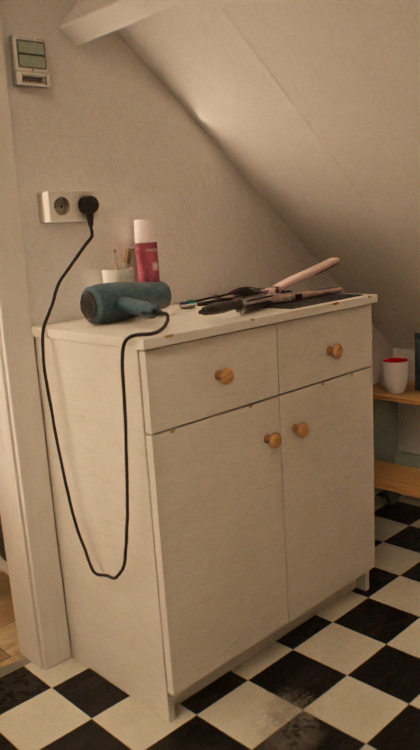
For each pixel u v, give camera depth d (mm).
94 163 1616
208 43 1528
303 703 1483
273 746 1362
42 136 1518
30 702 1537
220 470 1448
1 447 1581
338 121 1583
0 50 1415
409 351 2520
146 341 1264
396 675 1553
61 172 1560
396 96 1437
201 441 1402
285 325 1541
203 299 1846
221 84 1637
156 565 1380
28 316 1526
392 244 1949
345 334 1698
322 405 1663
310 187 1868
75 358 1444
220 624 1497
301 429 1570
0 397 1539
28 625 1659
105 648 1581
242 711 1471
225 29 1468
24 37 1442
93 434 1448
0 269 1469
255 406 1501
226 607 1505
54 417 1512
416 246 1908
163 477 1342
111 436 1403
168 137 1756
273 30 1413
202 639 1464
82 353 1422
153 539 1368
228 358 1430
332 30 1349
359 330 1736
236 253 1964
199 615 1450
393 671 1568
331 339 1661
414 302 2195
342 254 2116
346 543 1796
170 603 1389
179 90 1723
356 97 1489
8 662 1691
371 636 1709
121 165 1668
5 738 1425
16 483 1564
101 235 1650
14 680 1619
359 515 1823
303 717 1440
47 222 1521
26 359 1534
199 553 1431
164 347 1311
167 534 1364
